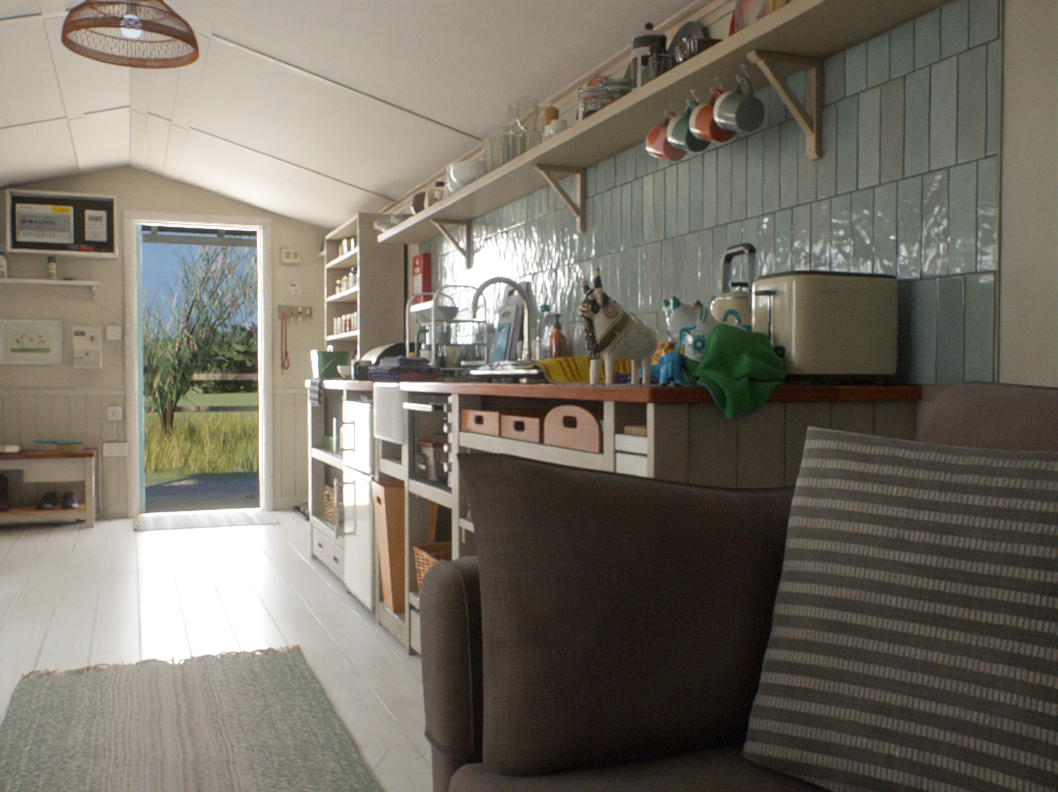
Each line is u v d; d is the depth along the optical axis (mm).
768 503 1339
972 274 1820
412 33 3294
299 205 6370
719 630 1231
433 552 3318
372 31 3362
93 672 3094
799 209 2283
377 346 5192
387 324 5456
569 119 3476
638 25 2838
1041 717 968
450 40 3271
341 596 4196
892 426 1939
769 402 1832
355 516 3997
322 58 3727
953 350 1861
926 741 1026
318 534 4905
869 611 1106
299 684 2970
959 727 1010
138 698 2844
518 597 1178
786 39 2072
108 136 5585
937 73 1890
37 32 3726
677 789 1105
